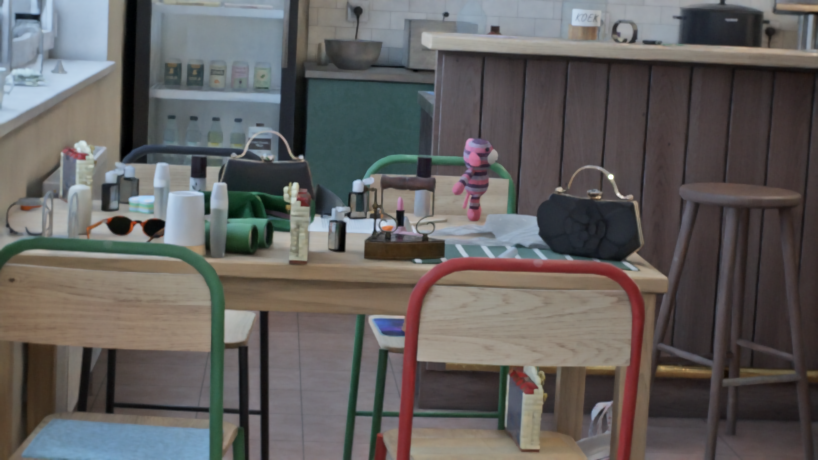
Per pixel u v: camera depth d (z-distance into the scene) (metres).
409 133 6.881
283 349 6.074
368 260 3.273
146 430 3.132
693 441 5.113
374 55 6.933
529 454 3.104
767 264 5.332
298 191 3.294
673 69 5.229
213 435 2.842
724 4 7.100
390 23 7.407
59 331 2.794
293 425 5.061
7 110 3.949
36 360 3.875
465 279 3.225
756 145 5.278
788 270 4.859
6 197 3.956
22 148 4.175
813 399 5.413
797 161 5.293
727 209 4.773
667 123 5.251
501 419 4.453
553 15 7.448
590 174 5.257
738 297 5.080
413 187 3.302
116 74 6.514
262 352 4.317
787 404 5.410
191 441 3.075
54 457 2.934
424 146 5.625
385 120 6.868
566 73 5.221
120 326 2.787
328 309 3.251
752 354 5.380
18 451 2.973
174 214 3.200
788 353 4.935
